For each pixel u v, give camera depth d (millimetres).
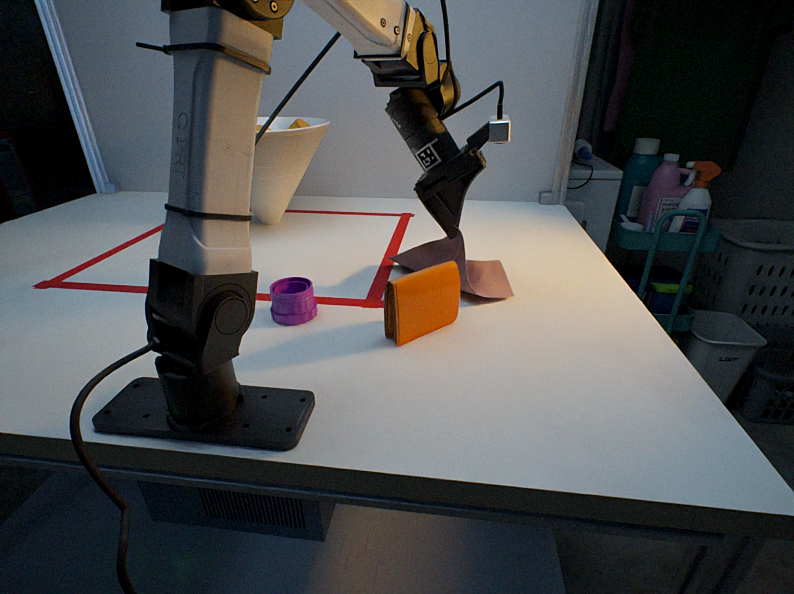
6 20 4478
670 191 1395
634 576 1115
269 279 703
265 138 770
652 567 1135
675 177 1383
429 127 560
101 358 508
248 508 949
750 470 357
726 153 1545
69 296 654
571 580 1107
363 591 875
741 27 1392
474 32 970
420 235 892
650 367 484
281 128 1009
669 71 1466
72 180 5355
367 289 667
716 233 1294
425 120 557
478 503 360
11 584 893
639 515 342
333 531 991
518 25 954
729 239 1736
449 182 586
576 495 341
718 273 1841
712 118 1518
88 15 1062
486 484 349
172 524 1010
